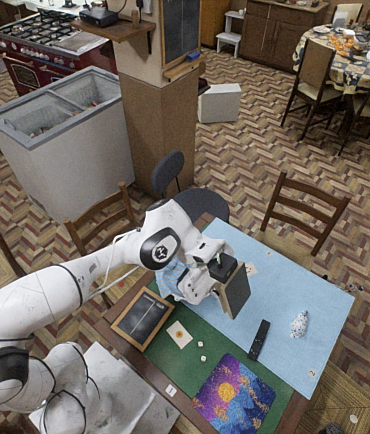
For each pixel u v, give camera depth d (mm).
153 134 2109
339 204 1465
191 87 2028
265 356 1107
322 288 1284
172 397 1024
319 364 1088
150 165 2380
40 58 2783
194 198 2023
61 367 783
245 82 4093
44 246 2338
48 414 762
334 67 2661
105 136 2193
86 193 2327
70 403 772
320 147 3140
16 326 540
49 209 2340
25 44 2756
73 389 797
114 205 2617
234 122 3455
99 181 2378
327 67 2634
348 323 1932
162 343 1141
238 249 1417
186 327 1180
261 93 3893
